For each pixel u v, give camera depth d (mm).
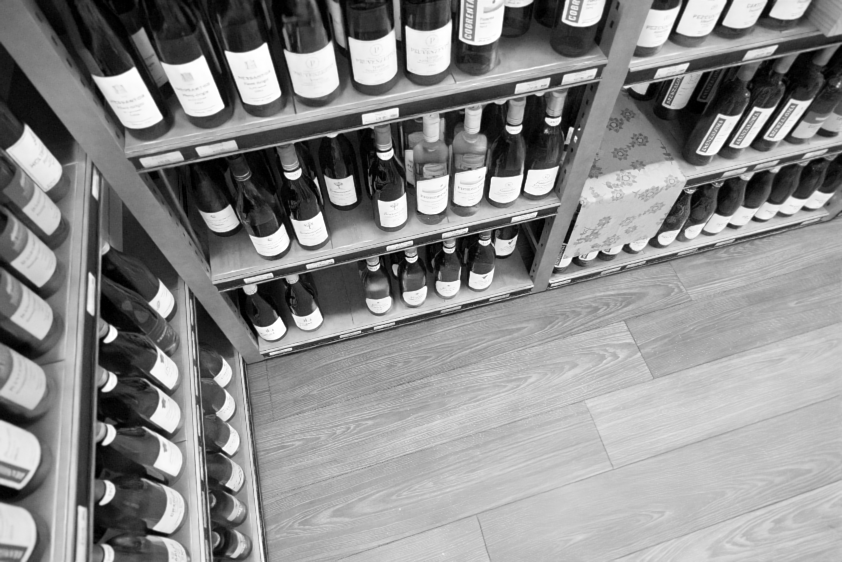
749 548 1330
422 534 1353
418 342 1613
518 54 962
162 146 861
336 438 1474
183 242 1066
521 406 1513
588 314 1653
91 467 649
